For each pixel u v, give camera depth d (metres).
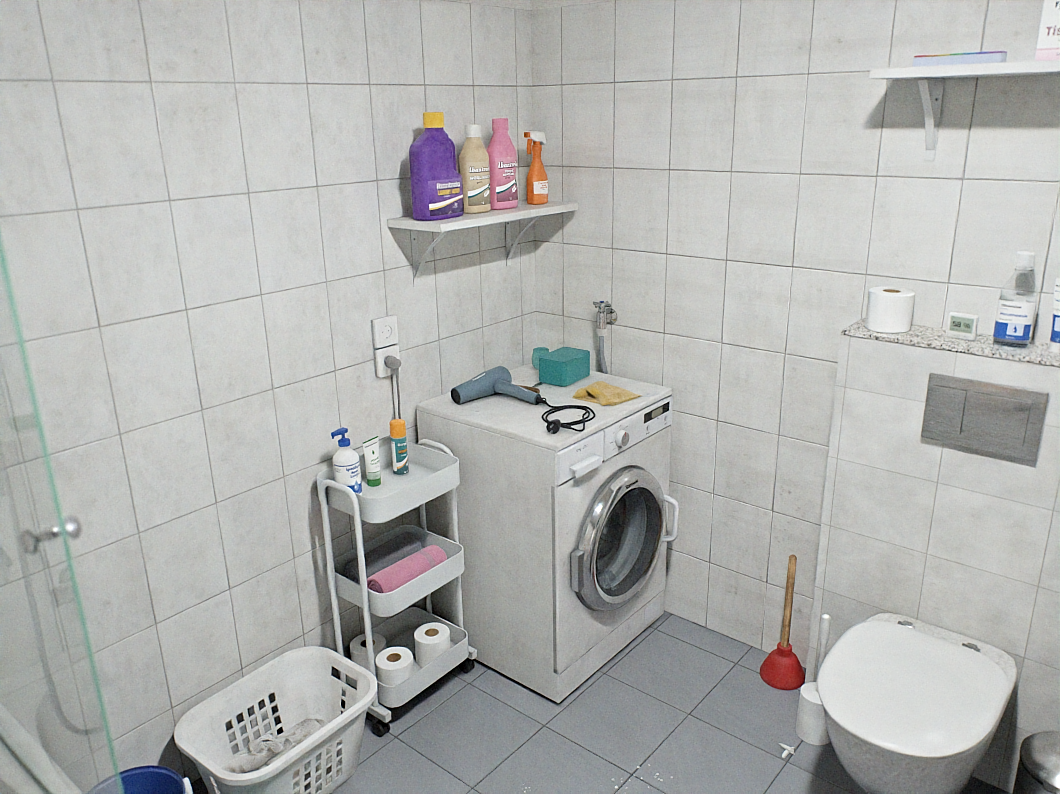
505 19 2.597
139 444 1.949
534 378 2.776
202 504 2.106
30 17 1.616
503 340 2.884
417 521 2.725
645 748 2.331
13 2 1.589
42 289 1.725
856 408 2.155
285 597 2.366
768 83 2.247
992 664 1.934
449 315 2.656
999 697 1.830
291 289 2.188
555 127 2.730
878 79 2.069
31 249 1.695
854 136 2.140
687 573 2.855
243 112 1.990
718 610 2.811
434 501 2.624
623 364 2.801
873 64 2.068
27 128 1.648
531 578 2.424
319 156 2.175
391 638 2.683
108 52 1.735
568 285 2.865
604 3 2.500
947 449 2.034
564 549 2.350
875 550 2.222
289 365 2.227
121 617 1.997
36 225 1.693
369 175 2.310
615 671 2.654
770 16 2.198
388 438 2.555
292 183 2.129
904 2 1.989
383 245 2.395
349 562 2.410
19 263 1.683
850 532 2.254
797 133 2.231
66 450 1.826
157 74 1.820
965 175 2.000
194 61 1.876
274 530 2.292
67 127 1.703
